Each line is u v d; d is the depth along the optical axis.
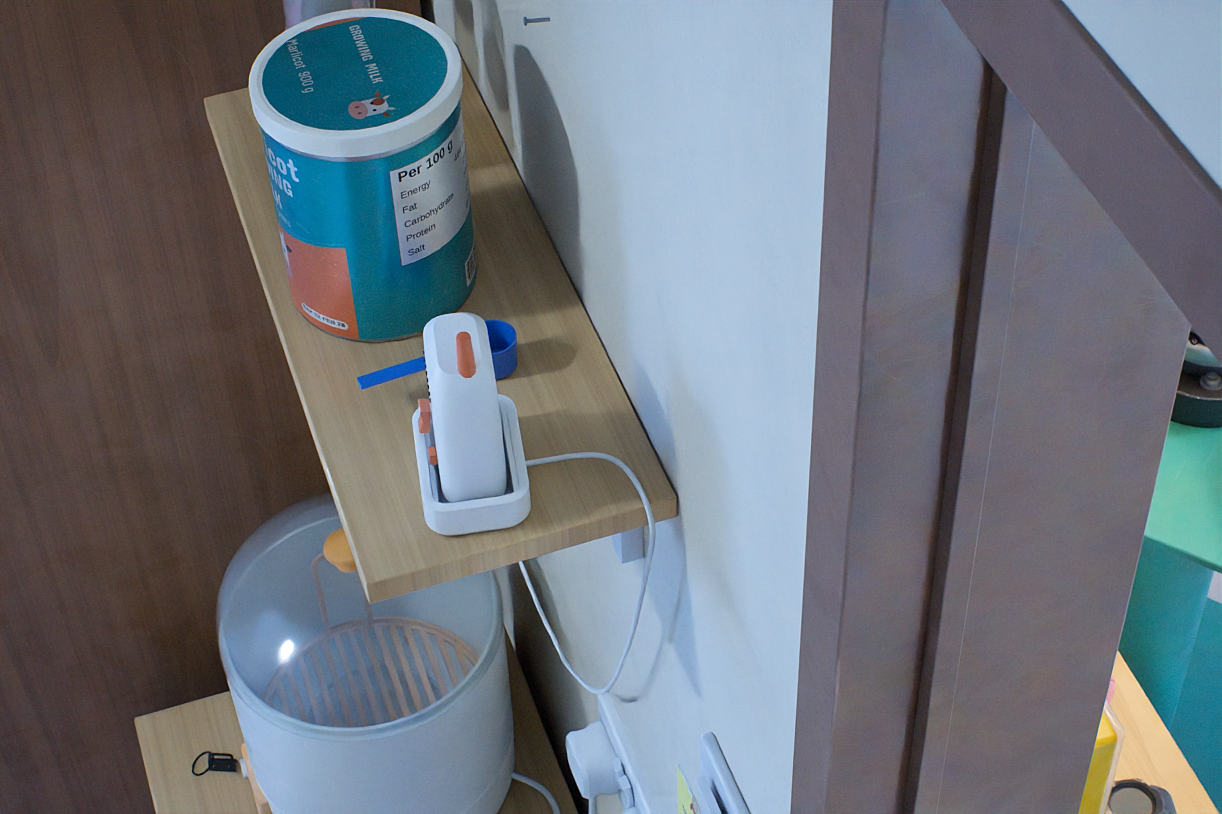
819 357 0.904
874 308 0.836
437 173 1.266
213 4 1.538
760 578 1.108
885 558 0.952
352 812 1.751
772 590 1.091
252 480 1.883
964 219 0.818
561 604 1.743
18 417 1.741
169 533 1.893
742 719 1.228
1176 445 2.313
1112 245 0.859
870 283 0.825
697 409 1.145
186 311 1.726
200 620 1.984
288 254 1.320
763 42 0.880
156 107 1.582
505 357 1.296
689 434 1.177
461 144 1.288
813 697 1.051
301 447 1.876
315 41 1.282
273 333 1.774
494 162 1.456
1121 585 1.035
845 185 0.818
